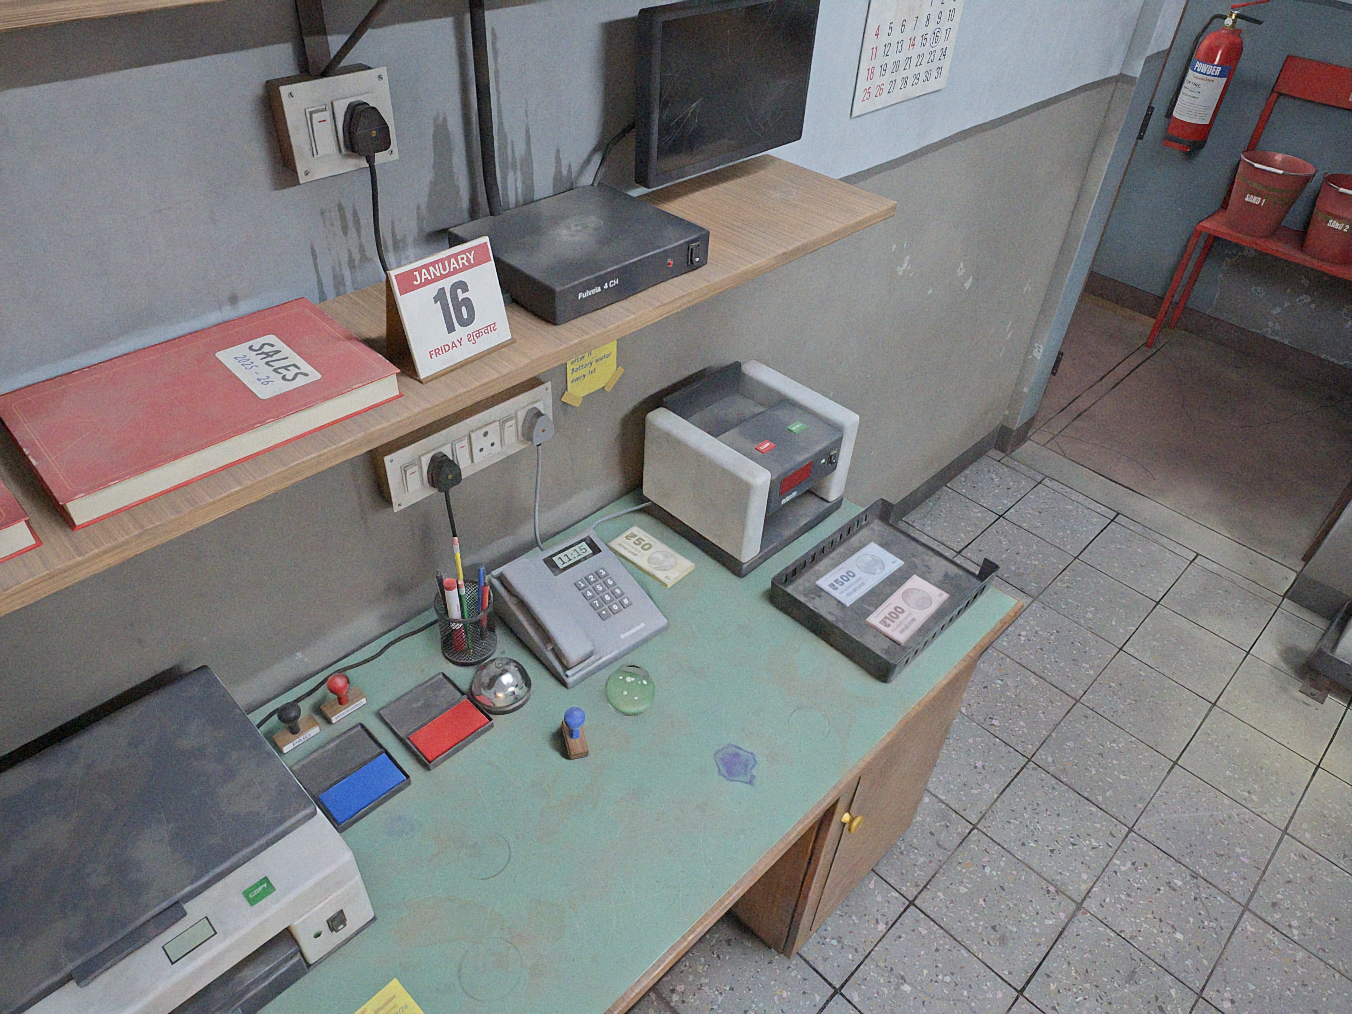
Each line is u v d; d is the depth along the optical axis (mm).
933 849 1957
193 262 907
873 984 1737
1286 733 2232
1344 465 3114
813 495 1606
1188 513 2874
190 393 816
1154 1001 1733
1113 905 1877
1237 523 2847
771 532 1526
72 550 701
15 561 689
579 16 1088
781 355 1808
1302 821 2045
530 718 1253
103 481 719
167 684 1059
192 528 754
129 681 1093
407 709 1251
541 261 1008
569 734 1214
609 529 1555
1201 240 3604
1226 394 3431
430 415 880
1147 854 1969
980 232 2187
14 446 795
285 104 853
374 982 981
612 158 1236
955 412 2668
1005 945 1804
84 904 859
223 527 1084
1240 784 2114
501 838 1116
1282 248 3211
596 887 1074
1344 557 2437
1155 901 1887
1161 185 3621
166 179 852
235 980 917
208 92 841
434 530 1346
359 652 1327
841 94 1530
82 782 956
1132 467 3047
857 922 1828
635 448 1607
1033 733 2201
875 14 1479
